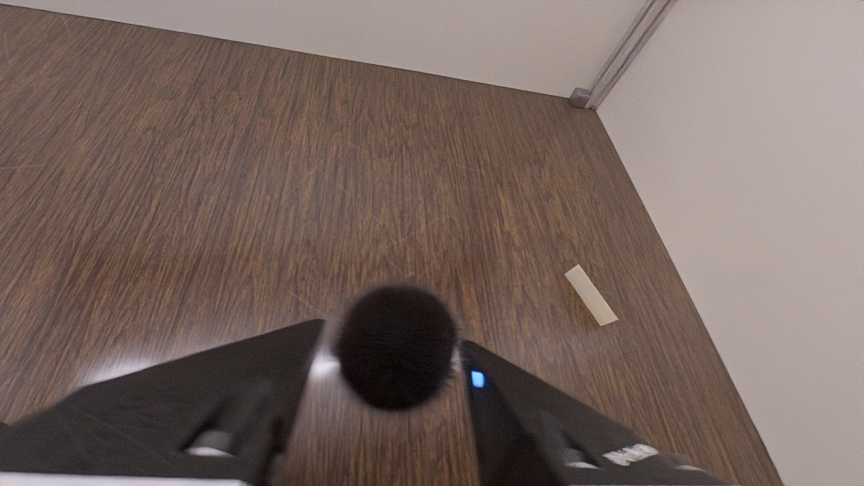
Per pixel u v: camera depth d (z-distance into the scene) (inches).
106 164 13.11
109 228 11.86
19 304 10.01
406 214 15.51
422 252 14.63
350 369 3.11
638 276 17.12
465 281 14.39
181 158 14.11
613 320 14.09
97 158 13.15
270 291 12.11
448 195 16.80
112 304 10.64
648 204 20.12
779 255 13.49
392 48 20.39
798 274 12.85
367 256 13.85
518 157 19.83
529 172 19.35
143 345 10.27
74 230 11.52
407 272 13.92
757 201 14.33
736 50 15.31
